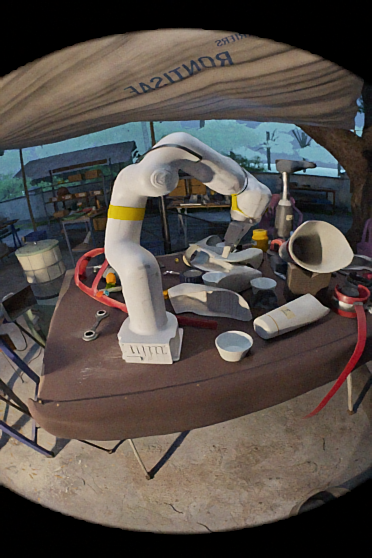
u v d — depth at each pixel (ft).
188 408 1.587
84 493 2.409
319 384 1.992
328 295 2.572
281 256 2.922
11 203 22.957
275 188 19.590
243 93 3.920
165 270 3.463
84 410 1.457
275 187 19.542
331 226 2.011
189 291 2.415
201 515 2.073
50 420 1.433
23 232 19.968
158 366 1.868
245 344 1.936
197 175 1.578
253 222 1.959
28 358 5.591
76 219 9.646
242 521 1.867
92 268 3.725
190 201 10.143
